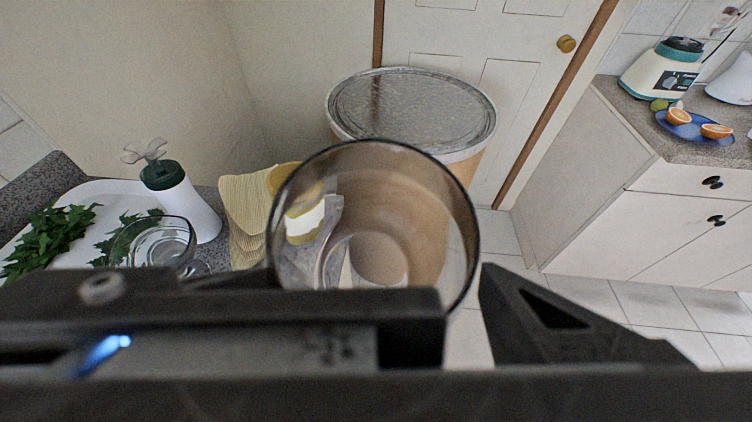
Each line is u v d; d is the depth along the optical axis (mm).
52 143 573
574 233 1197
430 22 1087
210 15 1026
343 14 1074
